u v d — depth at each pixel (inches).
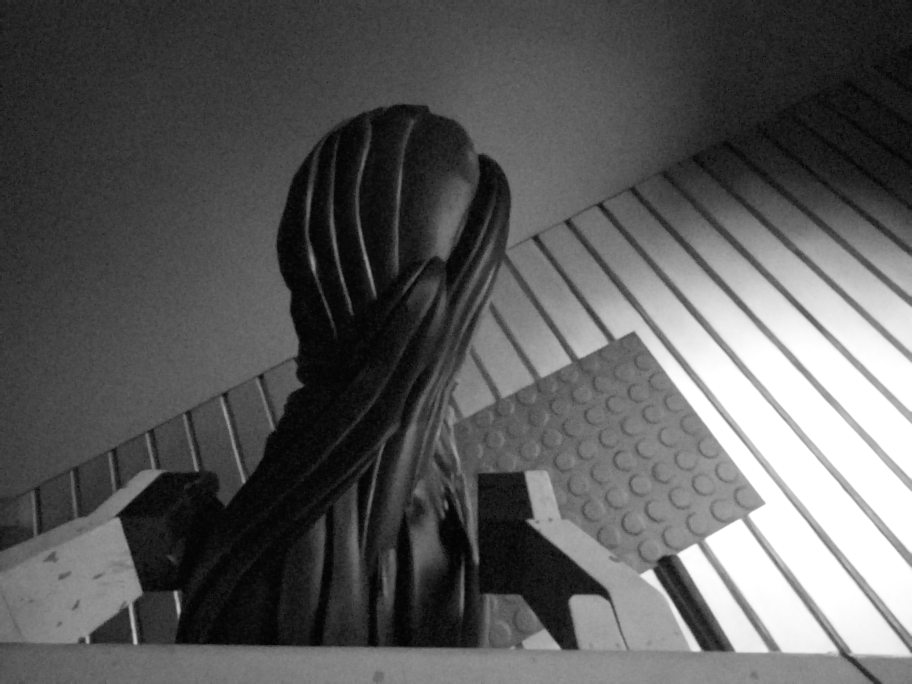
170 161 13.21
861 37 23.93
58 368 17.56
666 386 20.66
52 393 18.46
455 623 3.34
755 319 21.72
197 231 15.47
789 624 16.68
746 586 17.33
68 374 18.03
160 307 17.39
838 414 19.38
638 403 20.52
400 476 3.43
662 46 18.18
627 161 23.45
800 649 16.35
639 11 16.34
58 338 16.43
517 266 24.53
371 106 14.65
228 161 13.99
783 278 22.15
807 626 16.59
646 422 20.14
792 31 21.03
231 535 3.23
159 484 3.62
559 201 23.60
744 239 23.30
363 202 4.08
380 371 3.73
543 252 25.22
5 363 16.28
